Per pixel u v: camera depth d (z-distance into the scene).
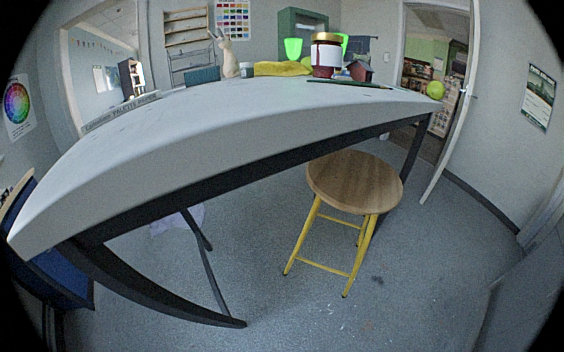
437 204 1.156
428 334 0.391
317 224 1.085
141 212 0.098
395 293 0.651
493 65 0.489
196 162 0.077
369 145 2.050
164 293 0.178
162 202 0.108
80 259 0.057
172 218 1.043
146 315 0.479
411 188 1.351
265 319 0.605
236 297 0.688
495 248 0.610
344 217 1.125
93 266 0.070
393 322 0.520
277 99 0.113
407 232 0.971
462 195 1.215
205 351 0.422
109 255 0.100
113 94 2.080
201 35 1.137
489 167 0.922
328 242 0.970
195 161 0.077
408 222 1.041
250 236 1.007
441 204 1.150
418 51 3.172
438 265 0.714
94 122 0.147
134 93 2.843
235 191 1.345
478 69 0.679
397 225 1.031
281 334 0.544
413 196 1.262
